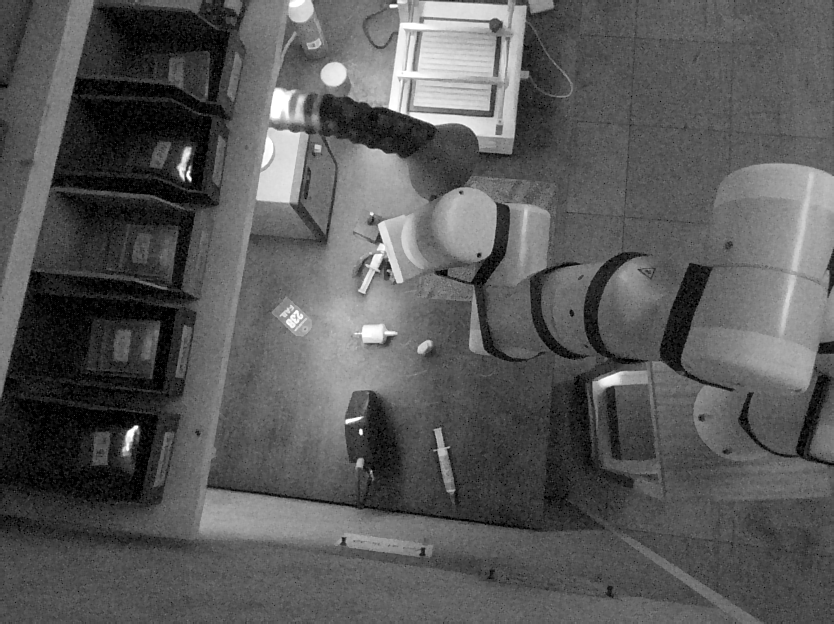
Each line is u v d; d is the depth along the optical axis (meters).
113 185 0.725
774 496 1.105
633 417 1.670
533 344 0.748
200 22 0.751
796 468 1.111
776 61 2.093
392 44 1.344
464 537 0.982
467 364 1.203
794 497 1.102
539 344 0.734
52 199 0.698
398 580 0.667
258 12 0.809
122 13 0.754
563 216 1.243
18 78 0.411
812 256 0.477
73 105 0.719
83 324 0.742
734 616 0.682
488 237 0.792
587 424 1.920
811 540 1.811
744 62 2.101
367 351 1.222
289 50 1.360
